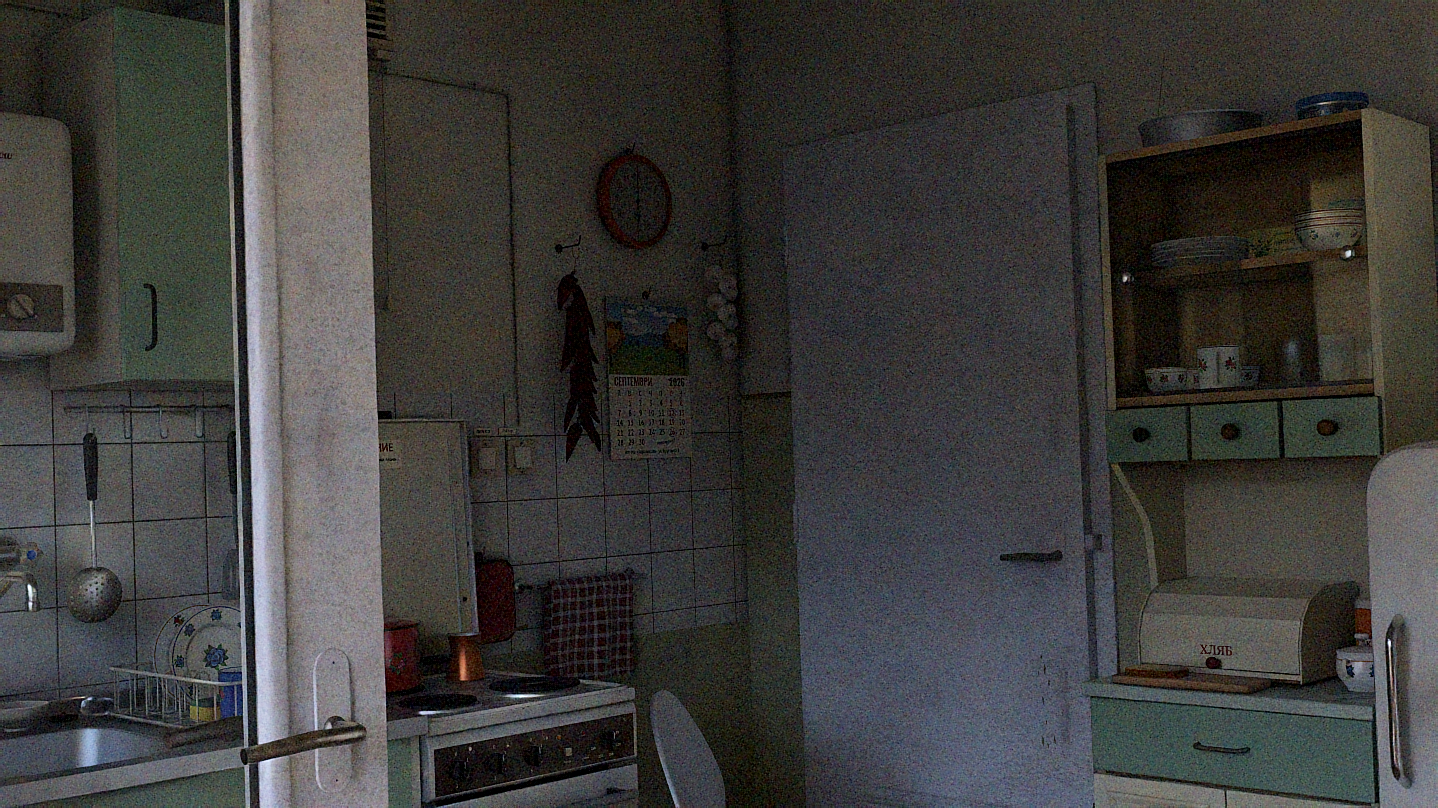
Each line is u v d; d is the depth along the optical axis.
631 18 4.066
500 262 3.729
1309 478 3.174
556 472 3.821
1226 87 3.327
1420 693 2.450
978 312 3.695
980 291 3.691
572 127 3.907
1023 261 3.610
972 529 3.709
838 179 3.986
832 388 4.001
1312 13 3.199
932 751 3.791
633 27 4.069
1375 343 2.824
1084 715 3.505
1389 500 2.485
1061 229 3.541
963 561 3.727
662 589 4.053
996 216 3.660
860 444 3.940
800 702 4.151
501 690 3.120
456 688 3.243
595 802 3.020
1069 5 3.587
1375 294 2.824
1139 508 3.247
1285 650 2.945
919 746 3.817
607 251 3.971
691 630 4.120
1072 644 3.525
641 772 3.974
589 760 3.081
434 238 3.597
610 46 4.009
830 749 4.010
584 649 3.767
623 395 3.977
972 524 3.709
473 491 3.643
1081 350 3.537
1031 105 3.643
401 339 3.521
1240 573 3.275
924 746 3.807
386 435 3.423
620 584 3.861
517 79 3.790
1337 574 3.135
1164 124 3.129
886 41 3.947
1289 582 3.120
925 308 3.800
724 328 4.139
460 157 3.659
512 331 3.745
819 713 4.035
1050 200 3.560
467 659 3.345
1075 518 3.519
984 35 3.746
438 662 3.482
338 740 1.443
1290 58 3.231
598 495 3.913
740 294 4.295
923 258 3.804
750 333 4.270
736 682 4.231
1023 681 3.614
